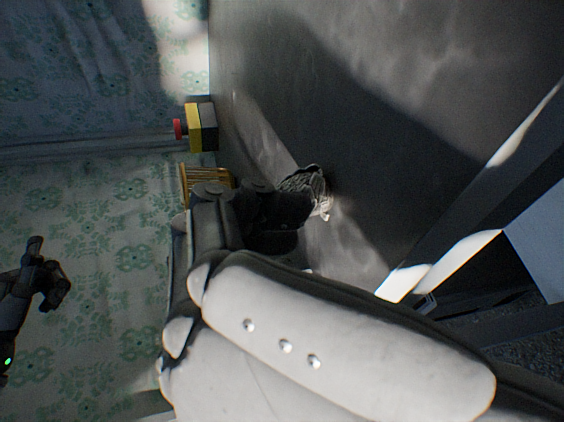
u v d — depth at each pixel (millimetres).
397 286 197
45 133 805
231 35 487
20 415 578
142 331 666
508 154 113
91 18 641
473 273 1016
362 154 190
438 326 81
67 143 805
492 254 1059
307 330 80
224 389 90
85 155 828
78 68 706
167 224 783
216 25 597
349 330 78
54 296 482
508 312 1223
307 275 90
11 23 617
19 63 672
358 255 210
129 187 817
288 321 81
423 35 135
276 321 82
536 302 1117
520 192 164
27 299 454
